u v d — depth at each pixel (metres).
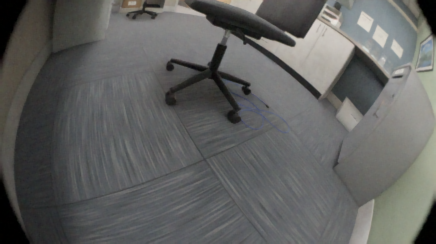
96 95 0.516
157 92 0.680
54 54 0.525
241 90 0.973
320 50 1.348
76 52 0.652
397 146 0.360
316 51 1.392
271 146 0.700
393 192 0.300
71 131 0.353
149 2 2.149
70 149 0.313
